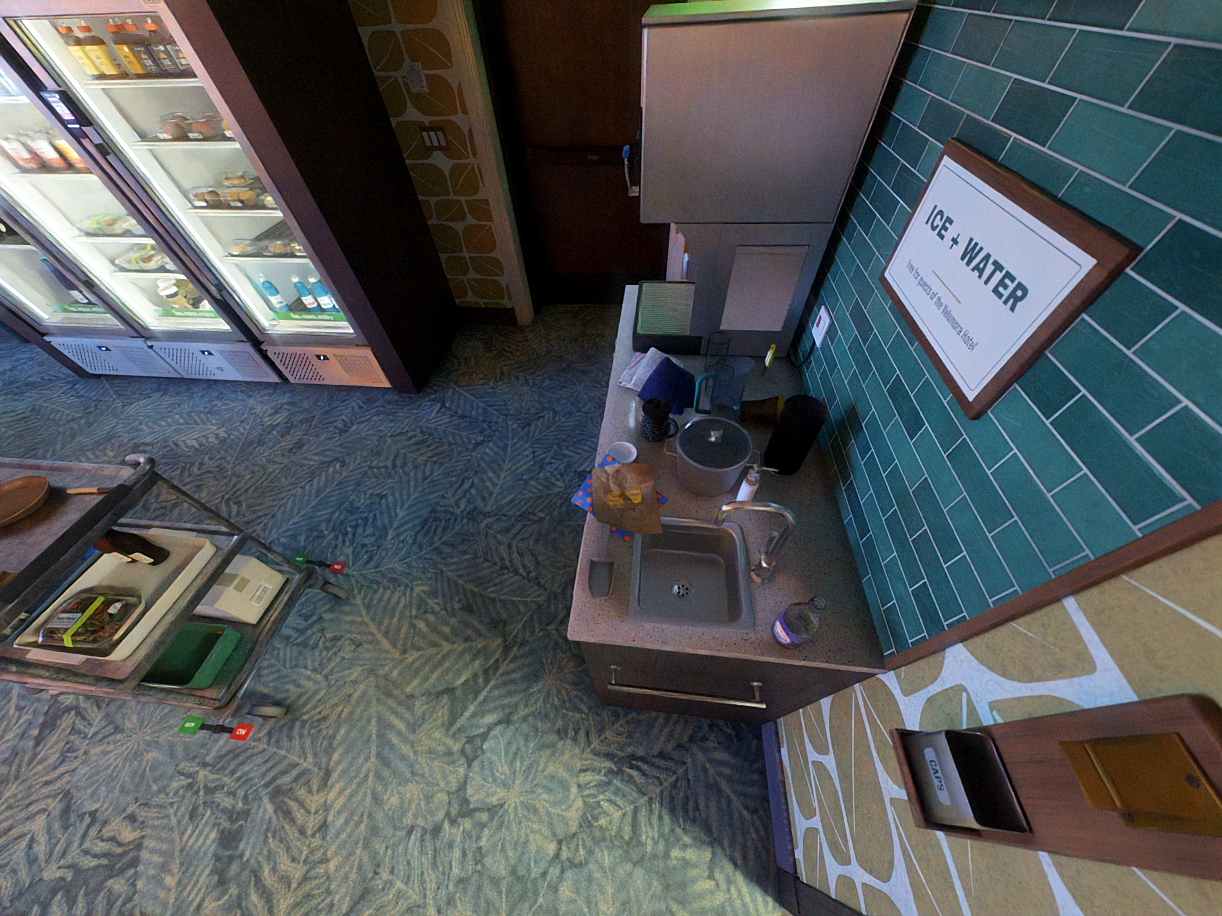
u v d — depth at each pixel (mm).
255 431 2588
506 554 1959
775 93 868
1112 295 431
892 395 806
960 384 611
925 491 694
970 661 593
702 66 848
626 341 1484
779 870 1221
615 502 1029
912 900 685
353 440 2501
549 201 2849
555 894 1228
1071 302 458
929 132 748
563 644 1683
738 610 897
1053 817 448
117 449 2533
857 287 976
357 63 2054
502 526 2061
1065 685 463
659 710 1490
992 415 569
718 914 1189
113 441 2580
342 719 1545
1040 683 491
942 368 652
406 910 1221
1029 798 475
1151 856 365
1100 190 450
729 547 1009
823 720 1034
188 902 1254
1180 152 384
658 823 1319
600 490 1054
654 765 1415
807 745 1118
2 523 1032
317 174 1855
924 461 701
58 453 2531
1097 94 461
